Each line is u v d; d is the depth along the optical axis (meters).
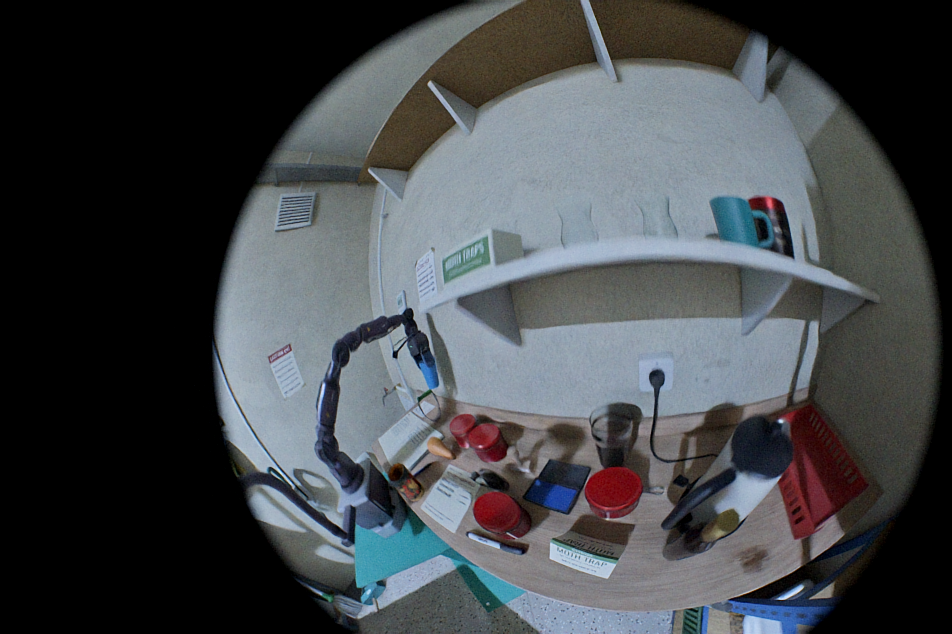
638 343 0.409
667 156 0.213
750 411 0.365
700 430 0.429
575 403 0.509
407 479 0.243
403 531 0.144
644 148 0.217
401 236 0.458
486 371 0.553
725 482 0.123
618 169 0.264
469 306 0.308
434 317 0.542
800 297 0.215
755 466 0.106
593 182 0.293
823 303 0.162
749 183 0.160
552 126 0.218
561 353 0.463
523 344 0.481
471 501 0.300
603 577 0.127
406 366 0.760
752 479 0.100
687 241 0.149
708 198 0.235
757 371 0.340
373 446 0.373
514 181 0.319
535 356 0.485
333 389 0.139
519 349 0.489
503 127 0.220
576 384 0.485
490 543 0.185
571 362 0.465
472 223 0.385
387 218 0.439
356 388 0.596
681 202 0.264
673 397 0.433
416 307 0.559
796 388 0.294
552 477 0.392
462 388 0.628
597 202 0.313
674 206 0.273
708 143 0.144
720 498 0.135
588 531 0.241
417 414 0.663
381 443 0.401
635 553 0.169
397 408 0.993
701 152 0.171
